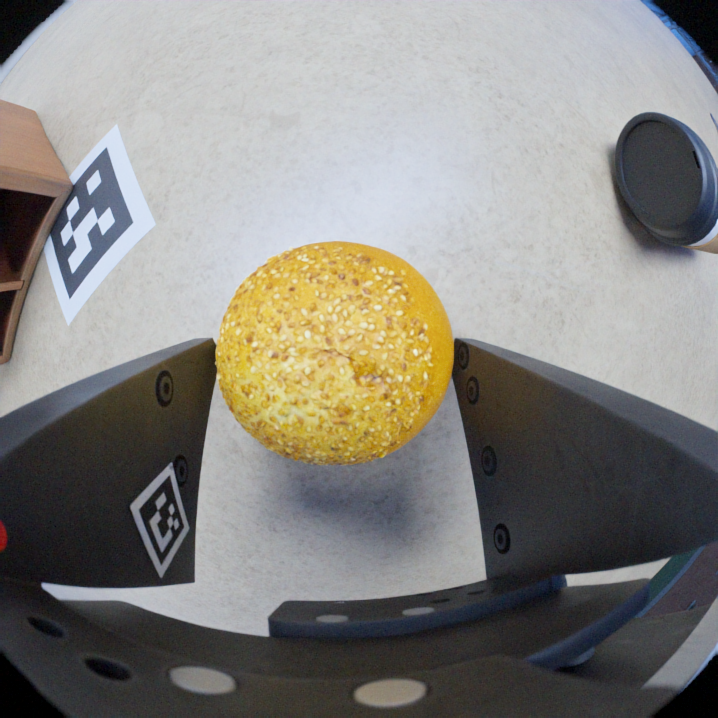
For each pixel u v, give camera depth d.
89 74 0.063
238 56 0.079
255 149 0.092
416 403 0.083
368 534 0.130
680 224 0.061
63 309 0.100
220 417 0.115
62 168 0.078
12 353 0.102
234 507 0.125
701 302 0.110
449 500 0.127
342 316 0.073
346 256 0.079
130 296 0.102
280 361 0.074
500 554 0.060
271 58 0.081
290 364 0.074
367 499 0.125
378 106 0.089
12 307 0.087
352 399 0.077
